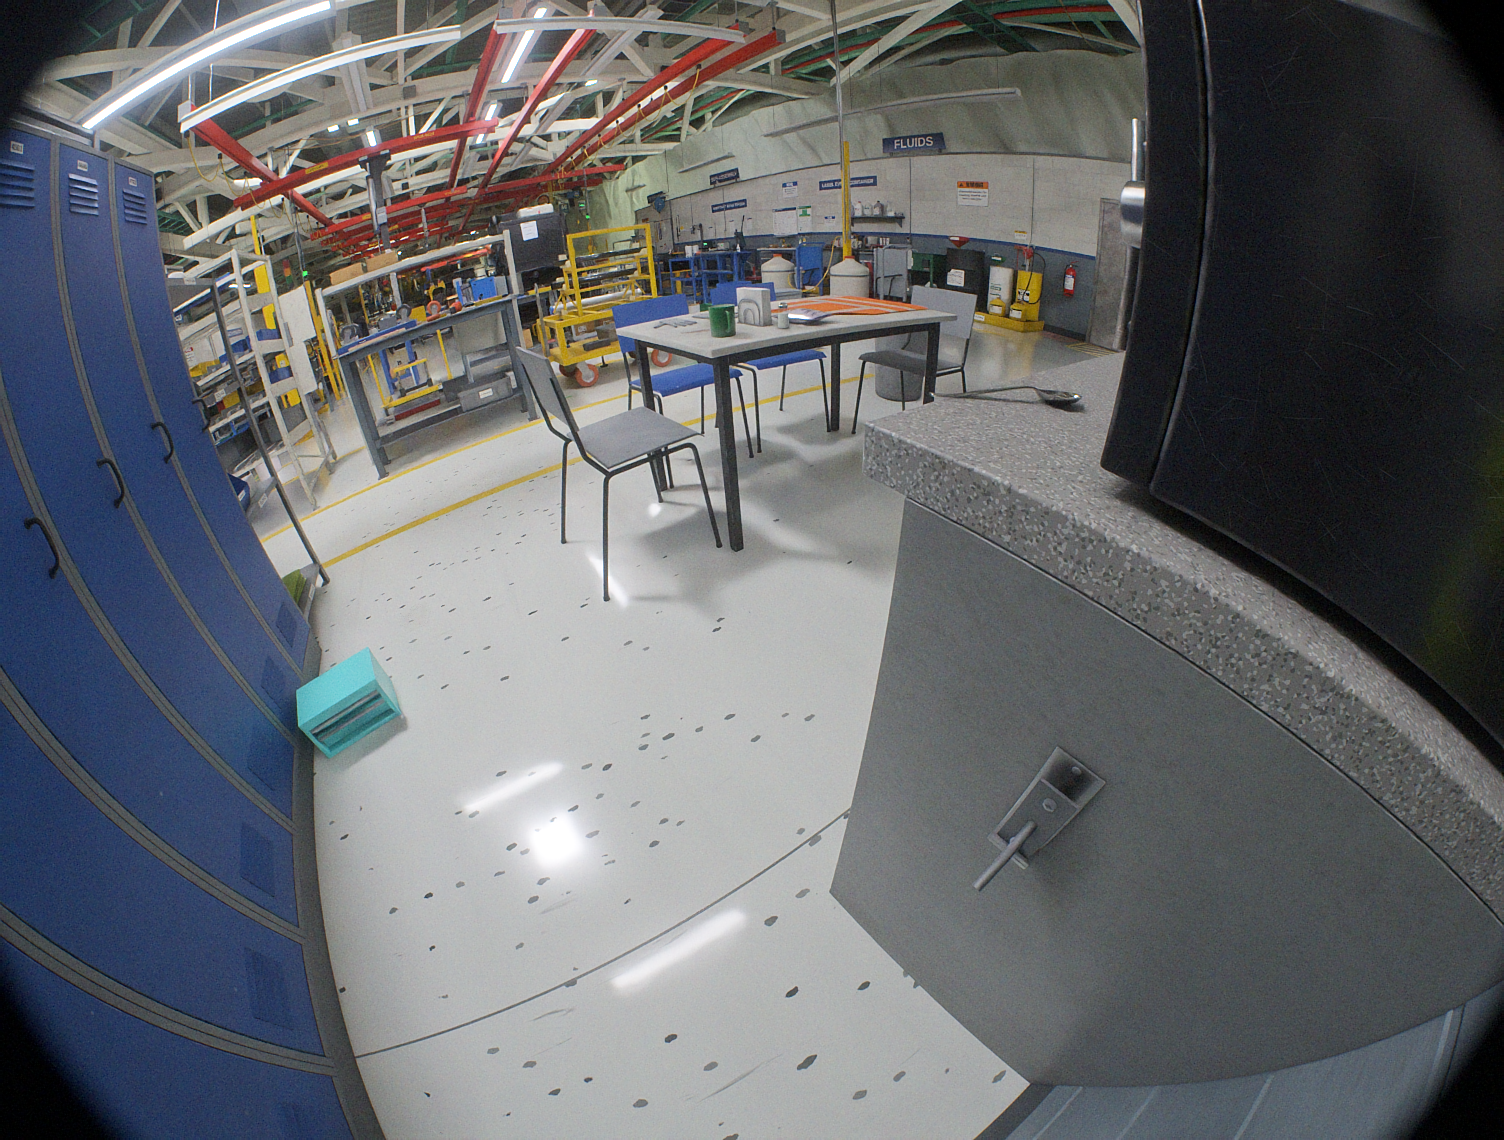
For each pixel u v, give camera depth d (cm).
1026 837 27.3
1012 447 27.7
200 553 73.3
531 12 262.4
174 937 21.0
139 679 39.6
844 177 485.0
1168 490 19.0
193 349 433.0
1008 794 32.1
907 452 29.2
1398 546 8.6
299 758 94.1
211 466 85.3
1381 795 8.0
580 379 371.7
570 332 544.4
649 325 175.2
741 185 936.0
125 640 38.1
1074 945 29.5
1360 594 10.8
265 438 245.8
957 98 400.6
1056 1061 35.8
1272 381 12.5
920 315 174.0
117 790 24.4
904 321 164.9
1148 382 18.0
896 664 38.6
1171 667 18.6
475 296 423.2
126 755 29.7
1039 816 27.3
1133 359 18.2
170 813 35.3
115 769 25.8
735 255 585.0
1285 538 14.0
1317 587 12.9
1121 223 17.5
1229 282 12.3
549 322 346.6
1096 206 426.9
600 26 241.2
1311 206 7.2
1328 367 9.8
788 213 870.9
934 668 34.8
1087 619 22.5
